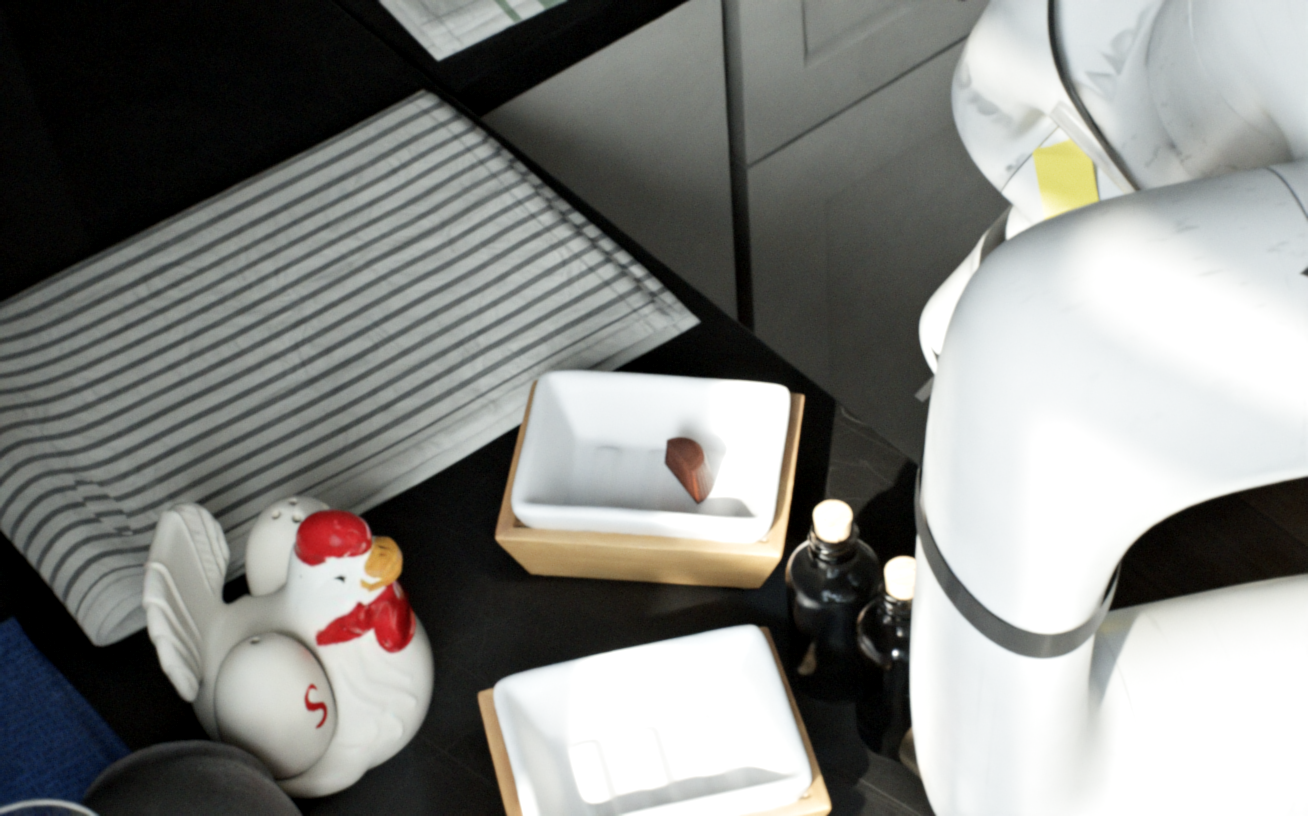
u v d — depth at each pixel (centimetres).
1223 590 91.7
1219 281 71.9
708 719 120.7
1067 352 71.9
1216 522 252.5
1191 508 253.7
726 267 182.3
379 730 121.0
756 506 126.3
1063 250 73.0
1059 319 72.0
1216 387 71.9
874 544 130.2
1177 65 83.0
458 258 143.7
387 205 146.7
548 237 144.1
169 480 134.3
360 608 118.0
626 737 120.5
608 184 170.3
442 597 129.3
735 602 128.3
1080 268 72.4
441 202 146.5
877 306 197.0
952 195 195.7
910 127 187.0
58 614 129.7
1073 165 96.9
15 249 146.6
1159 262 72.2
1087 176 96.7
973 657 80.5
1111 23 87.5
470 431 135.2
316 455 134.6
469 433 135.1
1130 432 72.1
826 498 132.3
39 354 140.3
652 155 171.6
